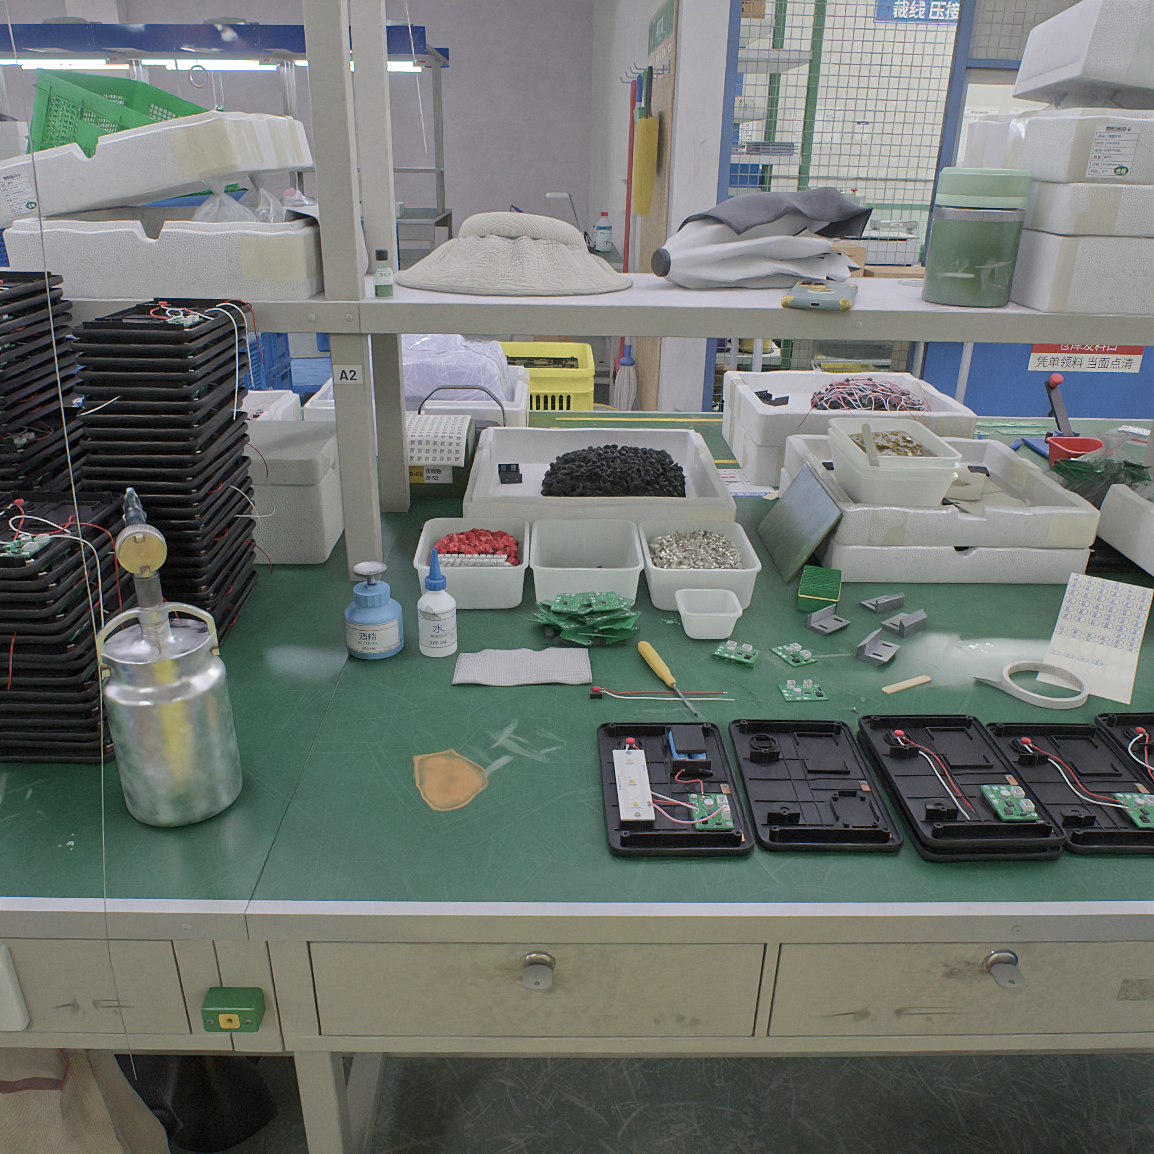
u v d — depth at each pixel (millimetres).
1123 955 743
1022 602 1228
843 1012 764
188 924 713
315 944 728
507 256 1199
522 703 987
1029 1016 769
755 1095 1413
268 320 1111
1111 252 1095
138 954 731
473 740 924
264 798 837
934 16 5437
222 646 1088
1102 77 1054
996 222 1107
